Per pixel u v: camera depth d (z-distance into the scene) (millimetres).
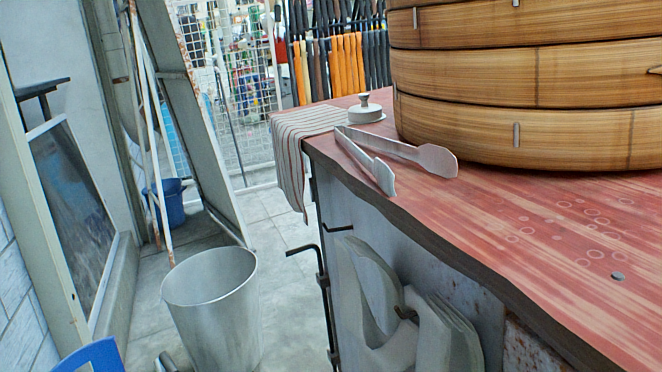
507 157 416
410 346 450
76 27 1782
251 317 1170
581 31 346
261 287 1622
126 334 1395
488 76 405
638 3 325
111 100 1948
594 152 372
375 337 507
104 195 1983
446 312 351
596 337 209
